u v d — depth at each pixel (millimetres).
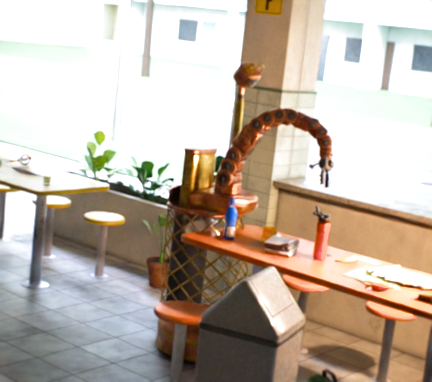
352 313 6092
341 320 6151
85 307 6048
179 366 4782
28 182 6079
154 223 6684
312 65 6456
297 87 6369
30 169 6572
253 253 4832
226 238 5073
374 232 5948
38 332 5485
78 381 4825
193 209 5293
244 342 3931
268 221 6399
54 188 5976
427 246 5711
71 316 5839
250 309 3902
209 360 4012
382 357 5263
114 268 7060
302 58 6348
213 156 5415
